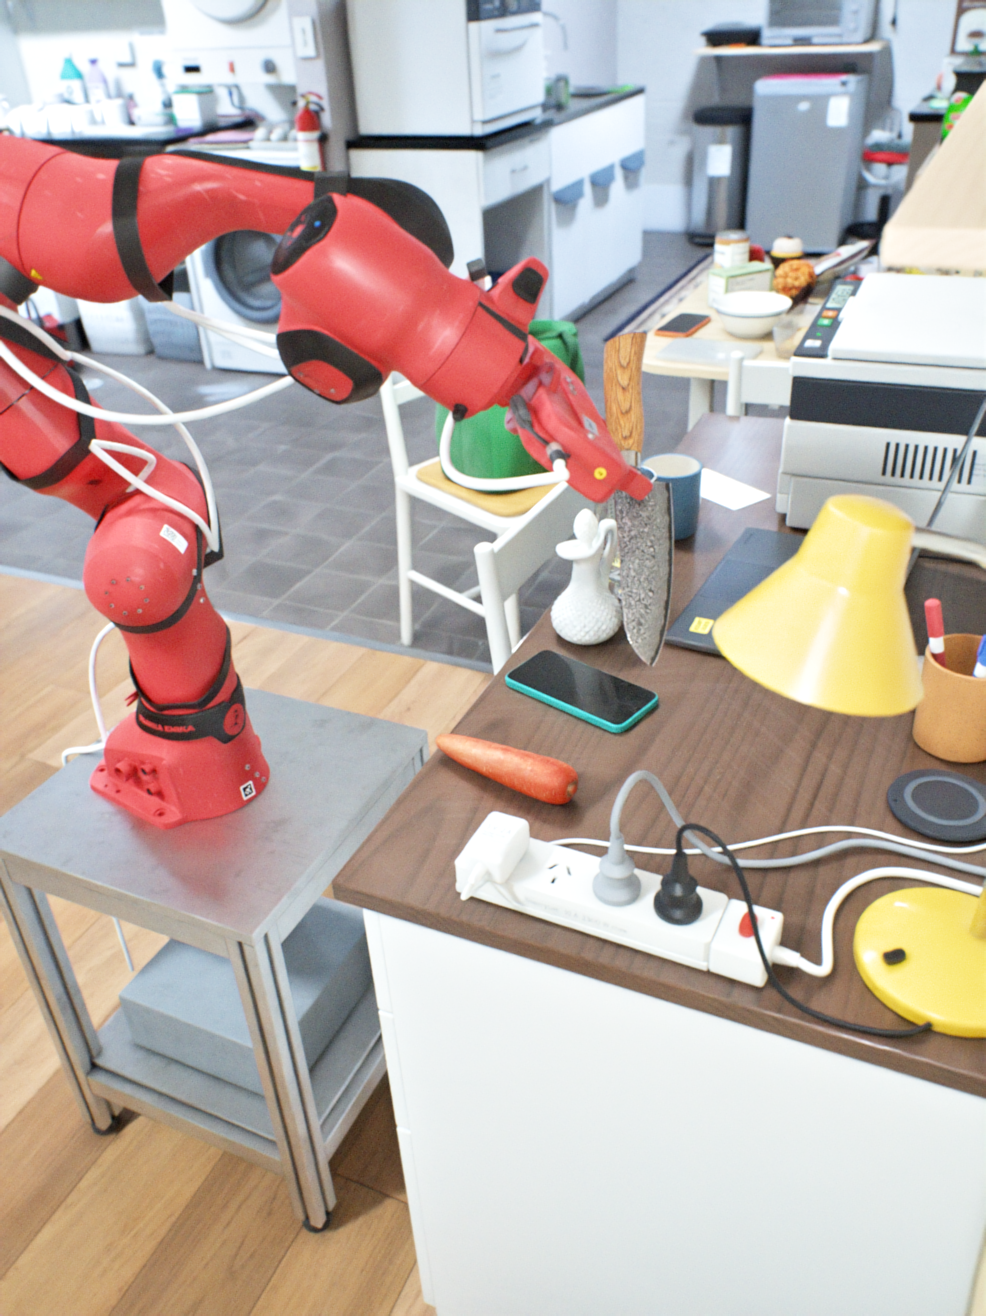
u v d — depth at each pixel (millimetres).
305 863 1228
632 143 5146
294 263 755
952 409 1299
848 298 1532
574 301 4830
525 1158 1043
